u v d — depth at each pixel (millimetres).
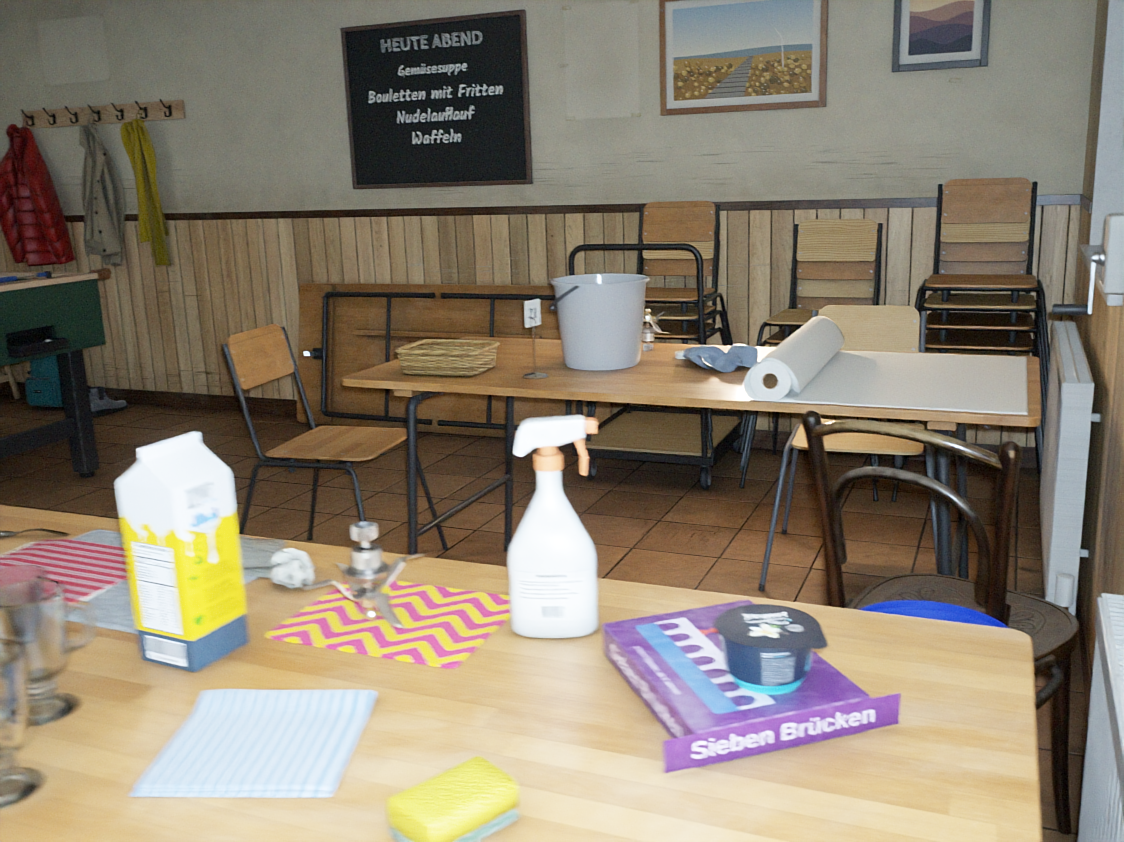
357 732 1075
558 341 3453
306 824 931
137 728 1105
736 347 2890
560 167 4936
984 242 4151
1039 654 1788
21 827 941
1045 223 4191
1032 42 4067
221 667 1236
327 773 1000
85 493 4547
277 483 4593
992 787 948
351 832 917
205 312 5966
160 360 6179
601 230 4928
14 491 4611
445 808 881
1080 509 2633
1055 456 2713
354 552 1309
